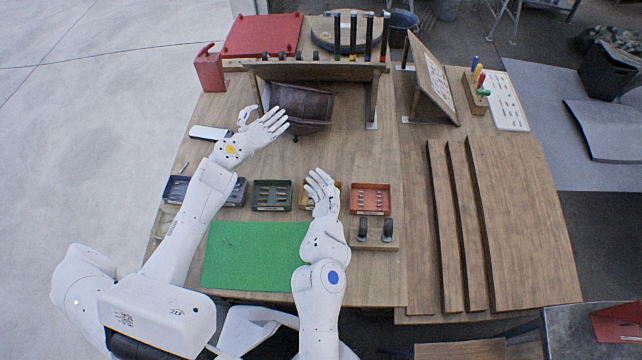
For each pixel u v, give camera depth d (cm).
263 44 149.2
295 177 110.8
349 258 74.1
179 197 107.7
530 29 292.4
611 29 243.0
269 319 123.8
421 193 136.4
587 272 153.5
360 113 125.7
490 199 129.0
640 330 69.2
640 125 206.6
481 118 161.2
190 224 74.4
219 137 119.3
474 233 122.3
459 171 138.6
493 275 111.2
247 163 114.8
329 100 109.3
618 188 183.0
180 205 106.3
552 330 71.8
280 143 119.1
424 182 139.3
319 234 72.6
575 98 233.7
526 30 290.7
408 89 174.0
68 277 39.0
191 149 119.4
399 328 148.9
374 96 111.9
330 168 112.3
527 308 103.1
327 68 110.1
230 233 100.0
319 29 148.1
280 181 107.1
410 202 134.3
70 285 38.1
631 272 150.5
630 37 259.5
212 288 90.6
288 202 105.3
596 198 180.0
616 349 67.2
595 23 309.4
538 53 268.0
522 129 154.0
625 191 181.2
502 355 85.3
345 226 100.3
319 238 71.7
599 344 68.1
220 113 129.0
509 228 121.2
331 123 123.4
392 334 147.4
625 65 215.3
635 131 203.5
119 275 54.5
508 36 282.1
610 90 222.0
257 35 154.0
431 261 119.9
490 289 111.8
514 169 136.7
